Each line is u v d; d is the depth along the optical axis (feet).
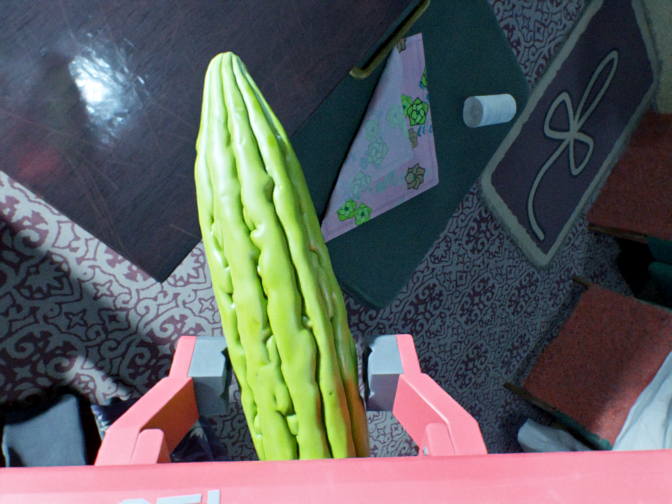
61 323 2.909
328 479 0.340
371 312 4.348
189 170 1.122
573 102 5.130
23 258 2.702
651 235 5.371
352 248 2.226
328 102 1.943
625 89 5.621
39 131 0.939
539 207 5.320
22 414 2.668
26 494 0.321
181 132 1.089
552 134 5.081
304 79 1.220
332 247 2.166
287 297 0.425
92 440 2.770
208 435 3.037
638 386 5.010
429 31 2.114
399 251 2.395
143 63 1.007
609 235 6.433
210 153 0.438
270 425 0.444
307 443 0.444
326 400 0.444
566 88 4.996
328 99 1.940
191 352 0.465
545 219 5.451
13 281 2.706
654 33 5.624
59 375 2.986
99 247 2.909
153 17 0.994
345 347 0.461
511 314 5.639
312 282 0.438
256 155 0.434
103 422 2.488
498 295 5.384
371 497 0.331
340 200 2.050
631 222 5.548
